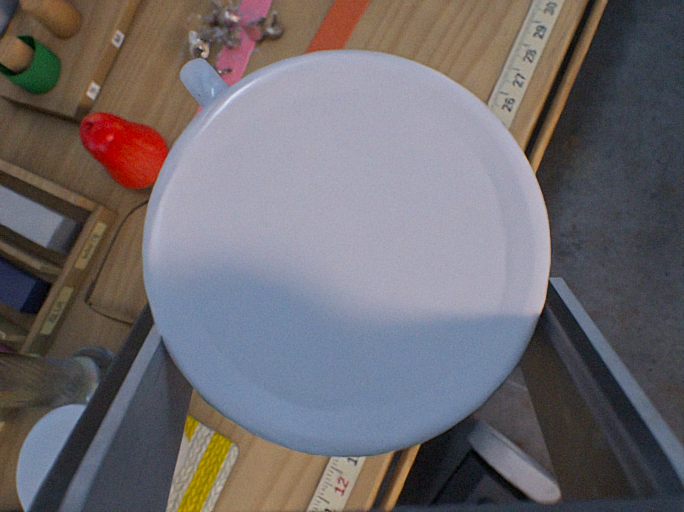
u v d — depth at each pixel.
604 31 1.271
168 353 0.105
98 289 0.511
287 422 0.103
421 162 0.105
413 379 0.104
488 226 0.105
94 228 0.502
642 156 1.179
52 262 0.516
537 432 1.101
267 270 0.105
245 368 0.104
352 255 0.105
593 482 0.084
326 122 0.106
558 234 1.186
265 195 0.105
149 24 0.577
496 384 0.103
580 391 0.087
